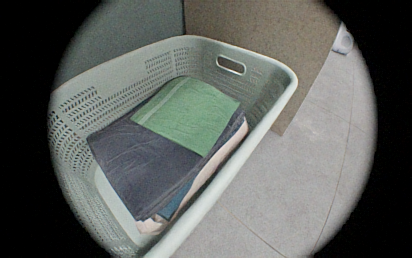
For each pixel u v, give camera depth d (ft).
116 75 1.138
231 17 1.233
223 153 1.072
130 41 1.316
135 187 0.712
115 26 1.137
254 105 1.423
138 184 0.724
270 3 0.964
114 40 1.199
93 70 0.986
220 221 1.069
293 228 1.026
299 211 1.110
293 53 1.074
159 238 0.958
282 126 1.550
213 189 0.457
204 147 0.950
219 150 1.085
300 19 0.901
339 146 1.552
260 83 1.269
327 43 0.873
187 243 0.962
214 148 0.977
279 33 1.056
